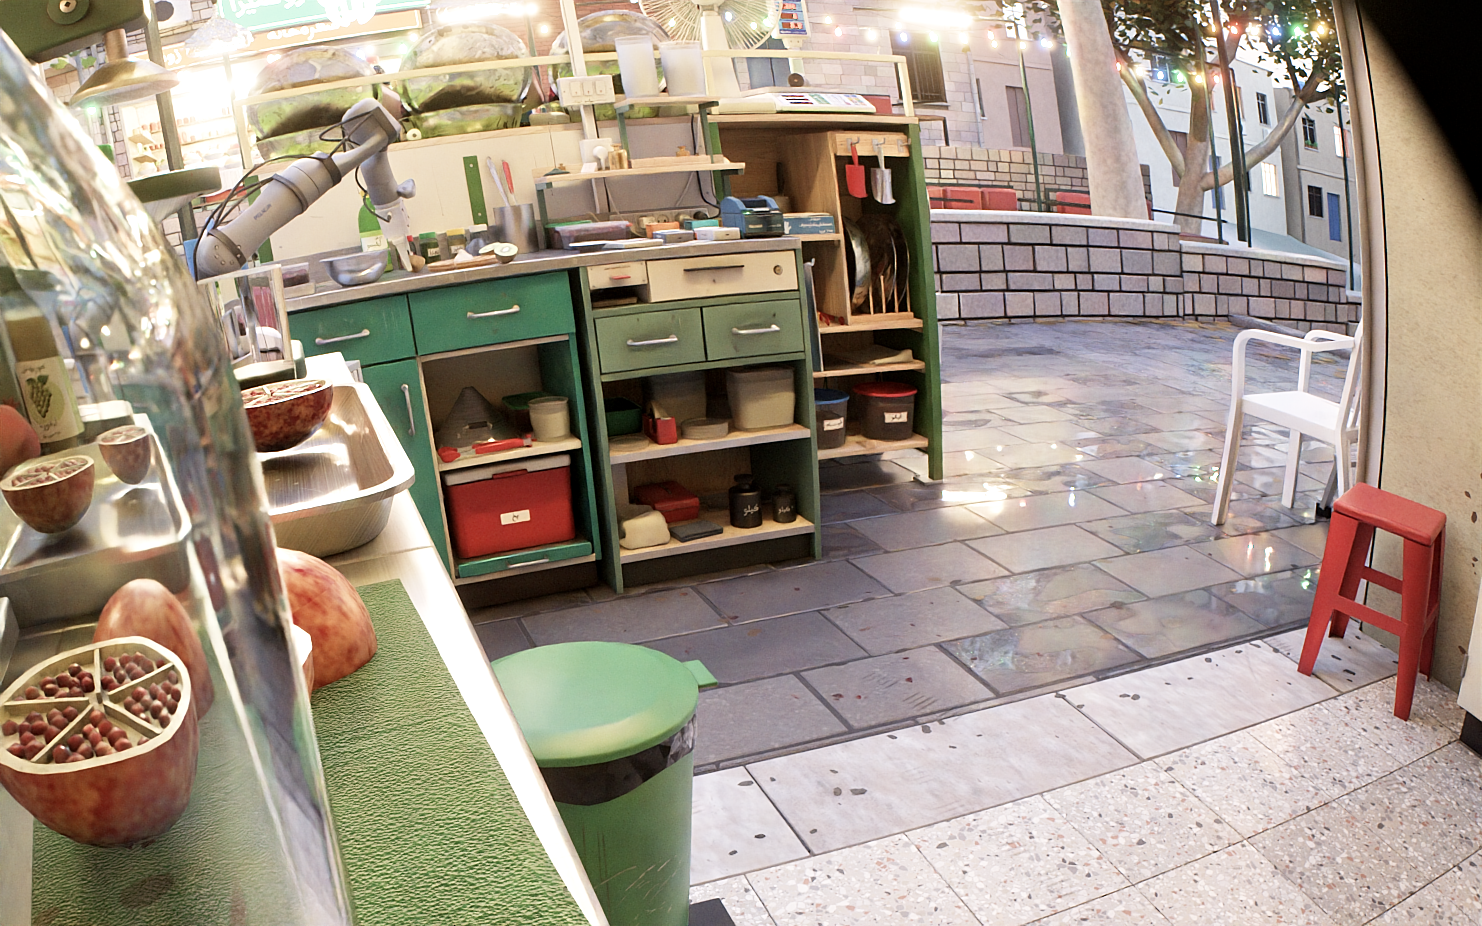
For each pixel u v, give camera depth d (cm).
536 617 273.9
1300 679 180.9
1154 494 294.9
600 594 280.8
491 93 269.5
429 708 33.0
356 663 36.3
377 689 34.8
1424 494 158.8
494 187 273.9
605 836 124.6
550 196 276.3
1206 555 246.7
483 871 25.2
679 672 131.1
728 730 208.5
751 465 311.3
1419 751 146.7
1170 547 255.2
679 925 138.5
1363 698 168.1
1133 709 185.9
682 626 255.2
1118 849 150.9
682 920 139.0
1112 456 335.5
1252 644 198.3
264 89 256.1
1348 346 189.7
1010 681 205.3
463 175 271.6
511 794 27.9
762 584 270.8
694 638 248.3
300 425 65.4
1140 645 208.4
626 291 262.1
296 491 59.8
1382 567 179.9
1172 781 162.6
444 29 248.0
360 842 27.1
